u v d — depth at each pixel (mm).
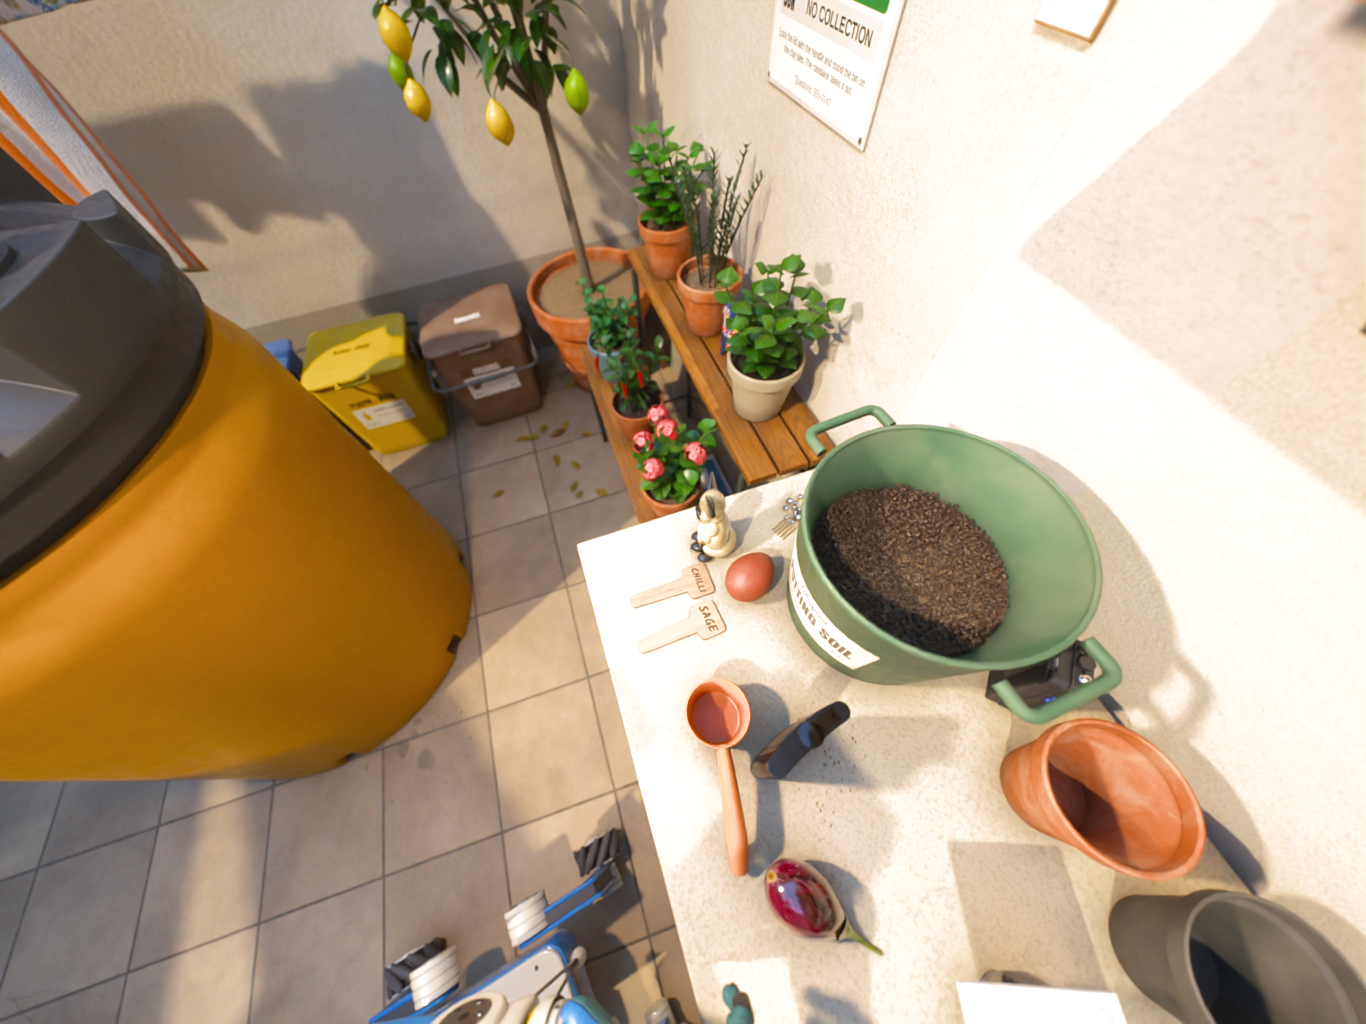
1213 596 396
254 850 1241
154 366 643
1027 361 490
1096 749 441
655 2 1100
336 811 1274
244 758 1018
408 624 1213
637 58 1327
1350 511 308
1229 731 415
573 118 1539
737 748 516
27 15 920
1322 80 269
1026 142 428
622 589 624
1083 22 358
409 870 1193
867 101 581
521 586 1582
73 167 967
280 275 1647
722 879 458
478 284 1888
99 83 1179
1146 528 429
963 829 464
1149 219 362
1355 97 261
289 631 892
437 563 1366
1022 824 463
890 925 432
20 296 507
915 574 483
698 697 538
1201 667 421
